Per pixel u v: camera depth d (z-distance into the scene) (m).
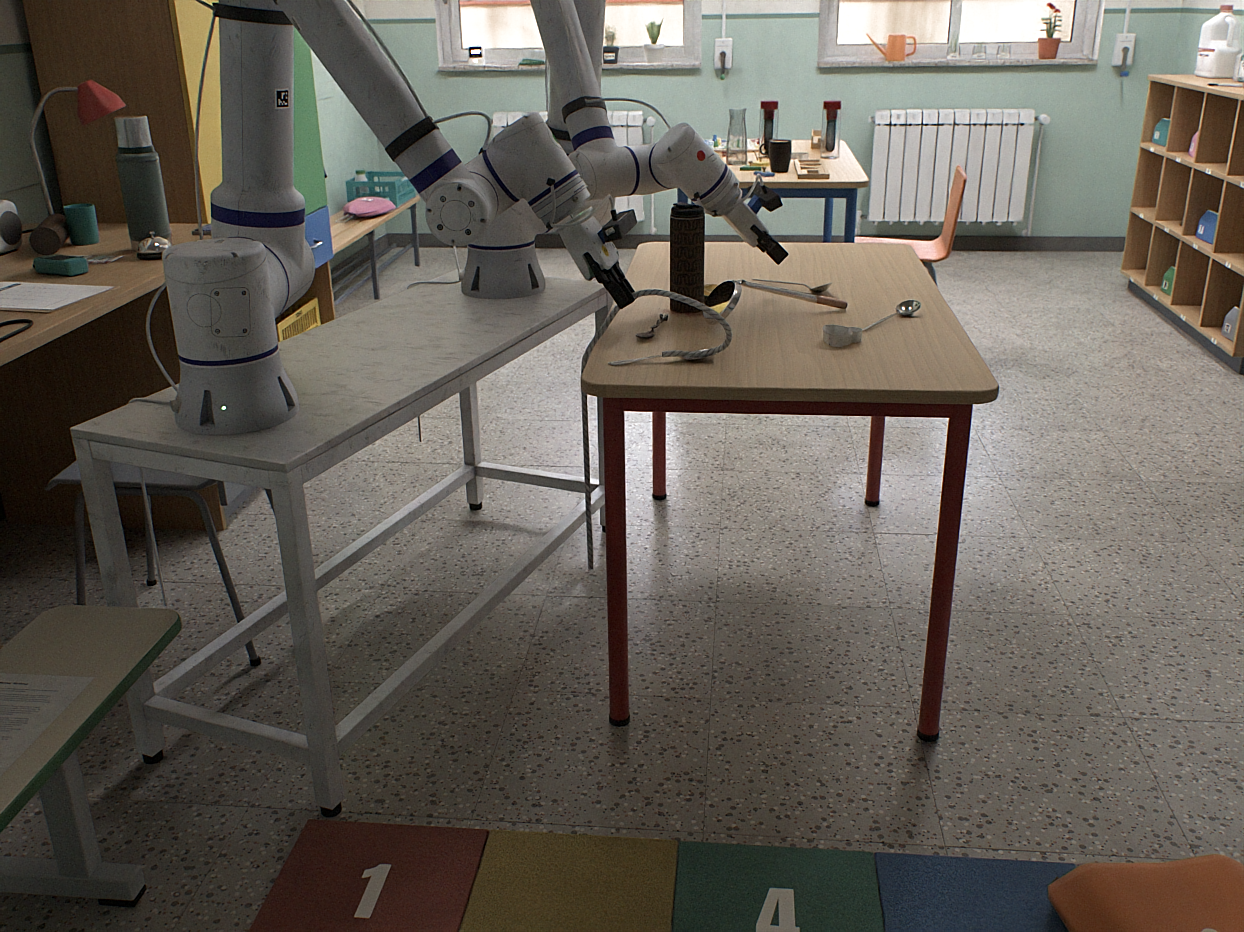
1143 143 5.133
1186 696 2.294
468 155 6.316
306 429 1.871
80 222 2.917
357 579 2.810
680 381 1.933
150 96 3.220
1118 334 4.688
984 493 3.232
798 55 5.949
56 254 2.660
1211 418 3.763
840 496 3.227
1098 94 5.873
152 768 2.129
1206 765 2.091
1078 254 6.102
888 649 2.475
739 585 2.752
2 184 3.148
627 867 1.856
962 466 1.959
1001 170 5.939
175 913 1.790
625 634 2.160
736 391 1.904
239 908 1.797
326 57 1.739
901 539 2.969
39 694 1.661
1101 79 5.845
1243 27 4.967
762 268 2.714
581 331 4.851
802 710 2.270
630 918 1.753
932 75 5.919
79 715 1.611
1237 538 2.945
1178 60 5.707
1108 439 3.603
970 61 5.844
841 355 2.057
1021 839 1.916
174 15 3.131
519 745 2.177
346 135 5.850
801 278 2.614
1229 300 4.399
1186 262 4.686
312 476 1.804
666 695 2.325
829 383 1.911
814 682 2.361
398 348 2.296
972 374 1.944
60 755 1.539
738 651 2.476
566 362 4.445
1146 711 2.249
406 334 2.390
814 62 5.954
